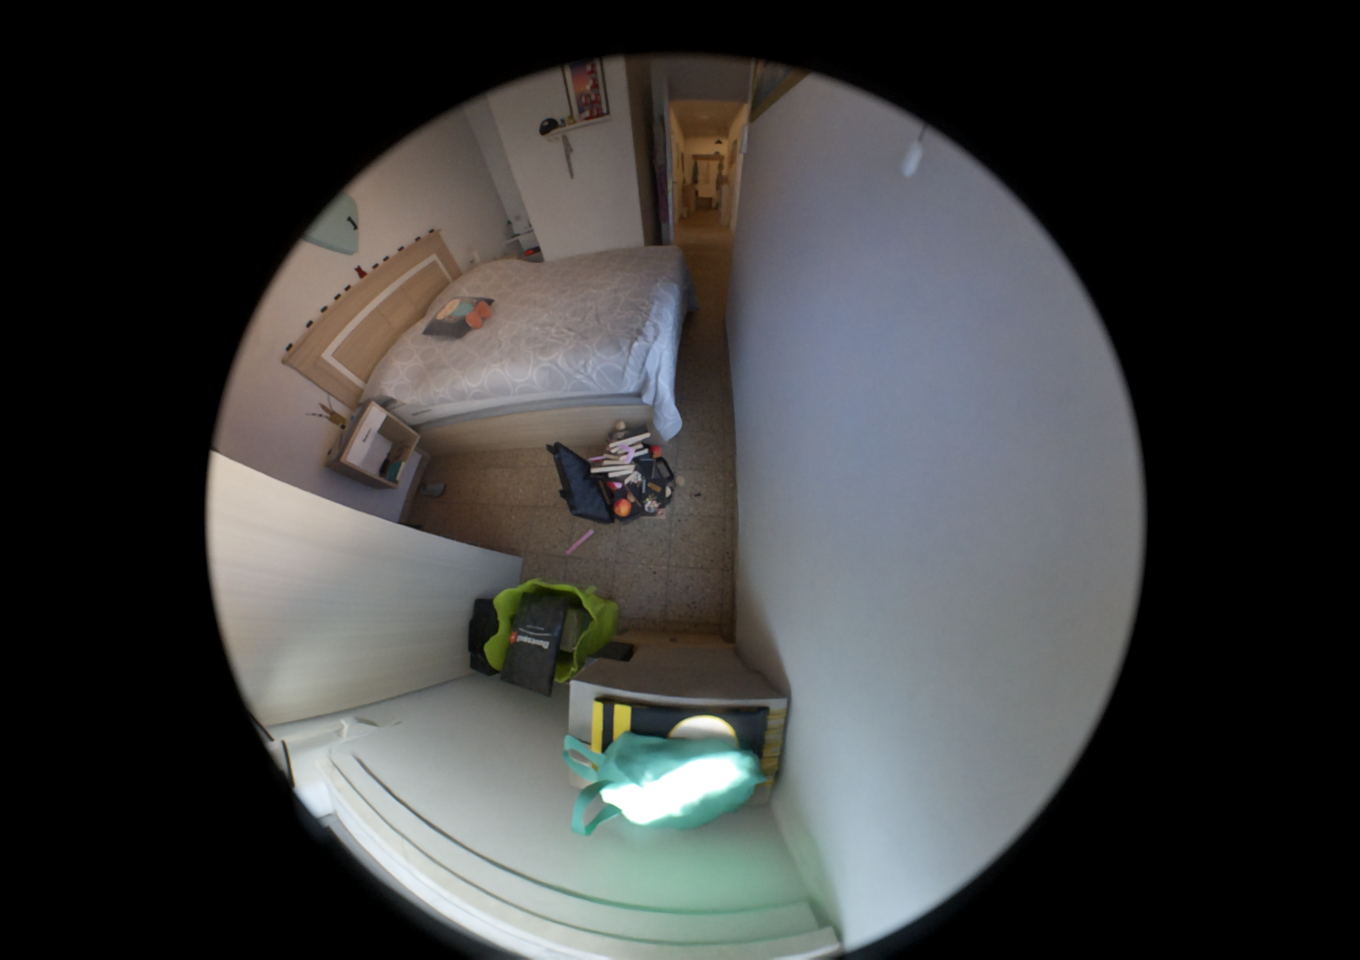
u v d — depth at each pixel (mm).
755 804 277
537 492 1179
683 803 243
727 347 1390
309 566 184
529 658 574
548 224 1131
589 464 1059
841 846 105
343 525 274
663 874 140
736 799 247
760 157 305
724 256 2244
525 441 1199
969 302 72
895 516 201
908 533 181
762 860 155
